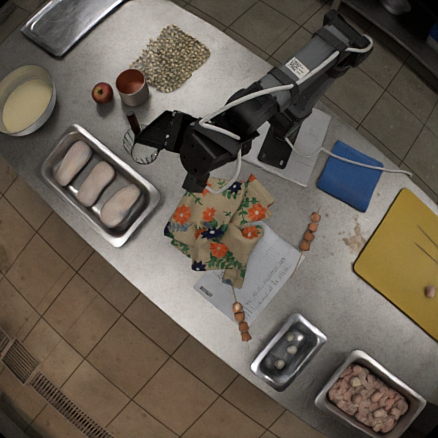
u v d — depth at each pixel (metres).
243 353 0.922
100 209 0.972
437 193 1.856
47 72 0.941
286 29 1.992
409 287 0.934
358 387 0.884
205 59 1.038
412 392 0.840
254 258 0.956
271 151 0.970
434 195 1.854
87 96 1.021
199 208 0.966
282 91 0.589
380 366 0.854
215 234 0.910
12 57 1.047
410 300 0.929
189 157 0.619
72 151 0.979
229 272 0.938
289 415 1.691
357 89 1.939
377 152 1.000
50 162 0.967
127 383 1.712
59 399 1.692
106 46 1.046
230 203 0.952
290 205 0.977
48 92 0.995
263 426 1.683
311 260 0.957
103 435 1.667
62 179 0.966
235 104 0.543
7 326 1.743
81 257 1.800
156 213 0.973
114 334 1.747
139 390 1.709
